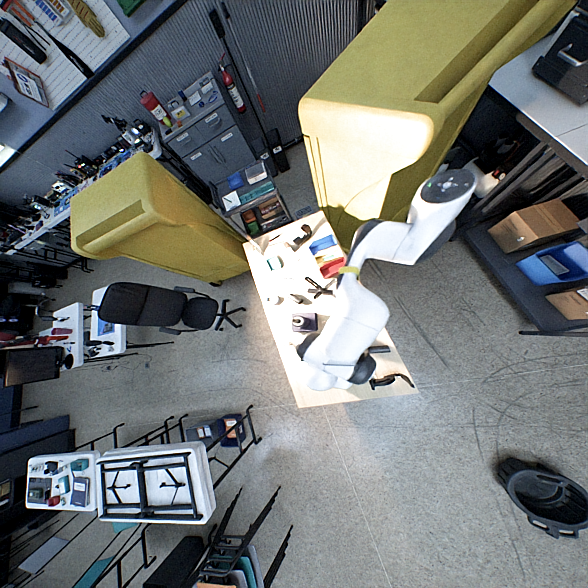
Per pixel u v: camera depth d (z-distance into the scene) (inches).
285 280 46.07
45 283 135.77
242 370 79.16
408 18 23.39
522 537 46.02
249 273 87.07
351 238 60.16
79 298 130.23
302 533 61.31
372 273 69.04
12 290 135.77
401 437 57.41
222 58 58.78
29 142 69.02
